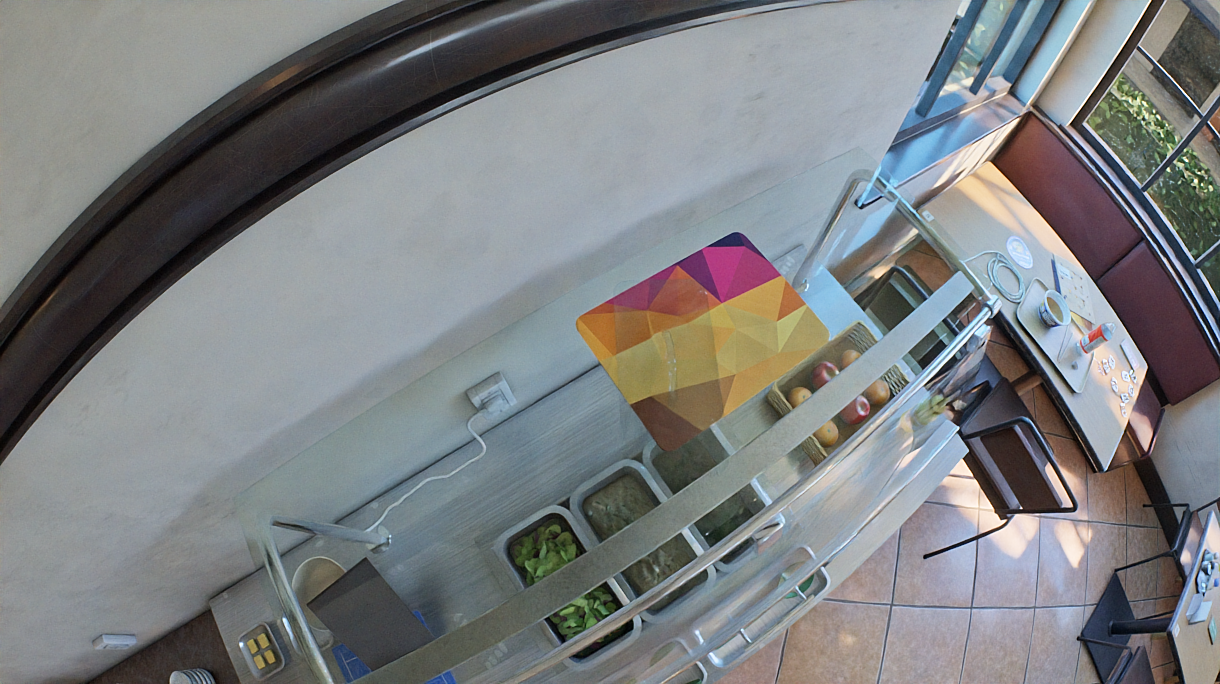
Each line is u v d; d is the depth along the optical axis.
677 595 0.928
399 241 0.477
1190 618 0.780
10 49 0.085
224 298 0.378
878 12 0.548
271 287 0.410
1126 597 1.433
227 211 0.299
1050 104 1.477
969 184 1.538
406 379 0.694
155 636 0.820
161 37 0.174
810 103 0.682
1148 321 1.399
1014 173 1.833
